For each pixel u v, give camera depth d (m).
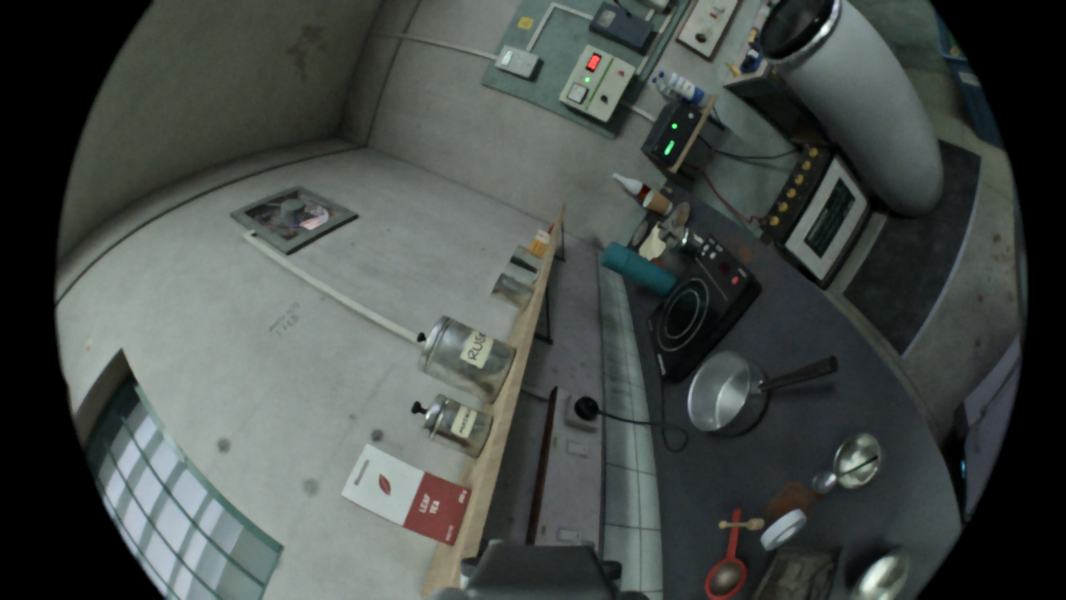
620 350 0.991
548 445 0.550
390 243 0.931
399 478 0.271
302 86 1.035
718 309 0.615
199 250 0.466
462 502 0.281
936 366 0.328
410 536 0.336
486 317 0.857
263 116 0.898
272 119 0.971
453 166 1.633
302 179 0.992
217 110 0.590
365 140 1.576
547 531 0.395
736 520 0.334
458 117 1.485
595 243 1.759
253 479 0.257
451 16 1.168
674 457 0.595
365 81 1.385
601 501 0.481
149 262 0.308
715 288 0.657
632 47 1.135
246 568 0.166
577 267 1.419
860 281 0.825
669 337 0.769
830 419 0.283
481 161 1.603
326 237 0.798
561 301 1.107
